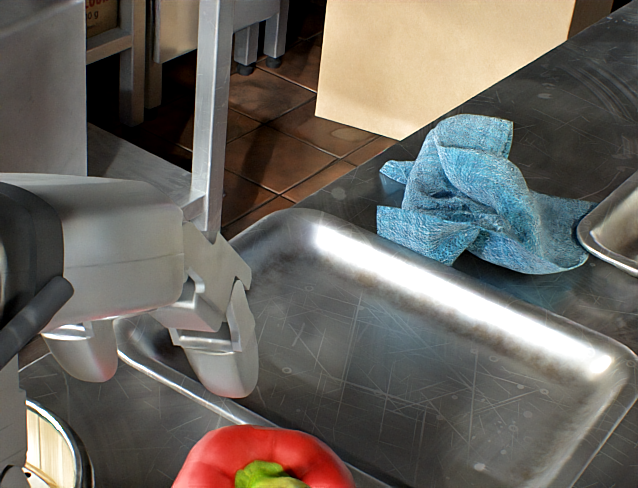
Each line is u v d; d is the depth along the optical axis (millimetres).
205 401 612
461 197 795
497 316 709
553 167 890
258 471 513
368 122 2661
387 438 632
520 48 2432
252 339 433
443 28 2480
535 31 2402
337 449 622
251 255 734
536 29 2399
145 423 626
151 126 2600
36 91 1667
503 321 707
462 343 705
